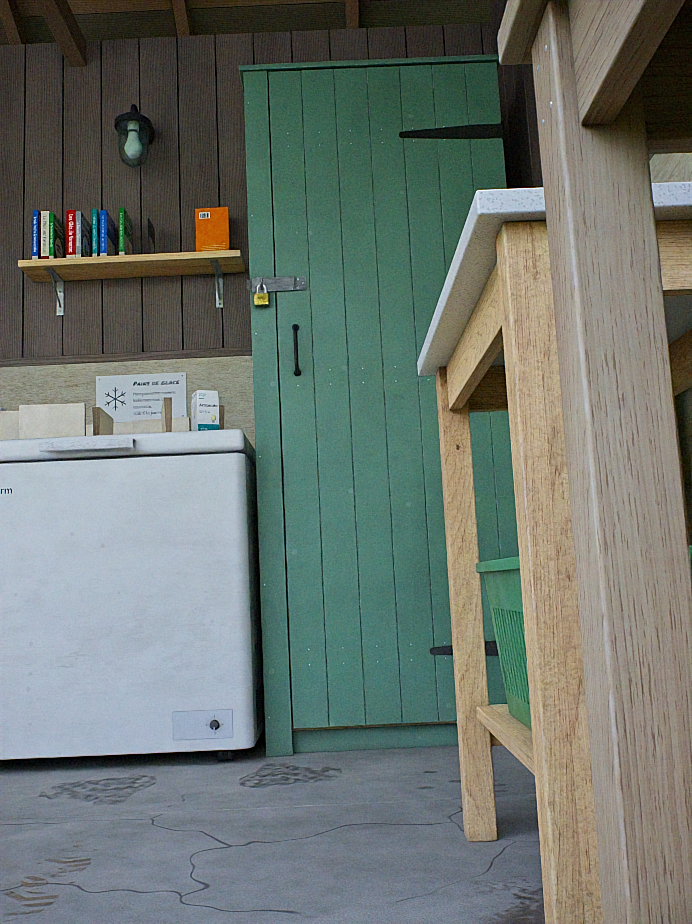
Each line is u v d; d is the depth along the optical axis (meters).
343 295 2.429
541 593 0.878
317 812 1.684
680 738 0.496
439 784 1.868
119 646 2.197
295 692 2.281
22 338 2.942
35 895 1.280
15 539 2.234
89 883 1.324
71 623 2.205
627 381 0.524
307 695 2.280
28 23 3.156
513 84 2.784
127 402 2.899
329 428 2.377
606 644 0.504
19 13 3.119
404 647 2.297
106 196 3.005
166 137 3.034
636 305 0.531
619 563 0.510
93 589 2.217
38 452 2.261
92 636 2.201
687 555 0.510
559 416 0.903
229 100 3.053
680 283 0.937
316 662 2.291
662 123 0.570
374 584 2.319
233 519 2.241
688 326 1.373
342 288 2.432
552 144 0.567
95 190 3.007
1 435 2.423
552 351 0.912
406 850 1.419
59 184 3.011
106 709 2.176
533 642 0.879
